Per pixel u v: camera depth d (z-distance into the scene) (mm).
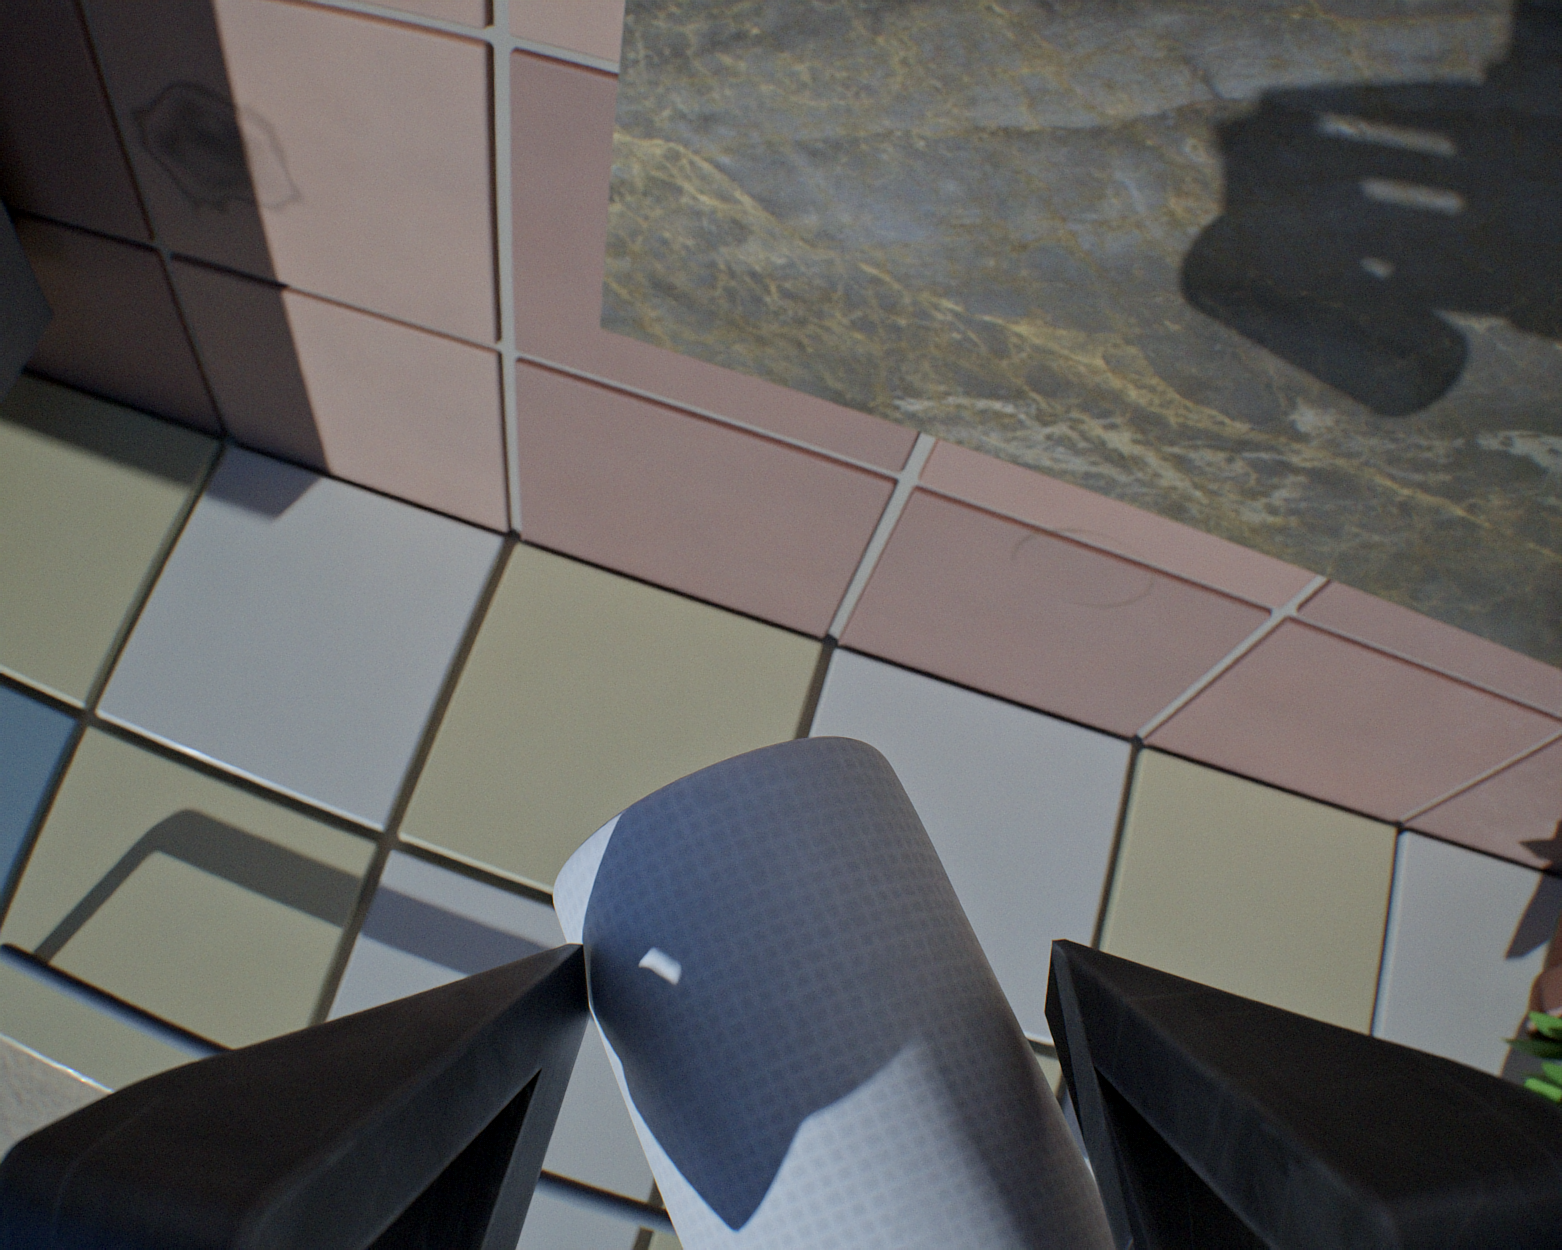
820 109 328
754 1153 119
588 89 346
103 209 460
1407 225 295
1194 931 565
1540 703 468
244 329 512
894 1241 112
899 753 585
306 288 472
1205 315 350
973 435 434
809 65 315
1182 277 340
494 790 552
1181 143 300
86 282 514
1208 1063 92
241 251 461
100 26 364
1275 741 566
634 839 137
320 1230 74
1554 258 284
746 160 352
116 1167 68
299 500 597
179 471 594
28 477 581
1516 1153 66
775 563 557
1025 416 417
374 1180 83
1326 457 385
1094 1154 119
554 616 590
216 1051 451
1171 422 396
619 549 588
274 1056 93
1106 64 287
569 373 480
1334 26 254
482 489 577
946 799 578
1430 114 264
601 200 387
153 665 552
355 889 524
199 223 452
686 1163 124
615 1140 495
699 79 330
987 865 567
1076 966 127
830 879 132
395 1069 94
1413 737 525
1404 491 386
